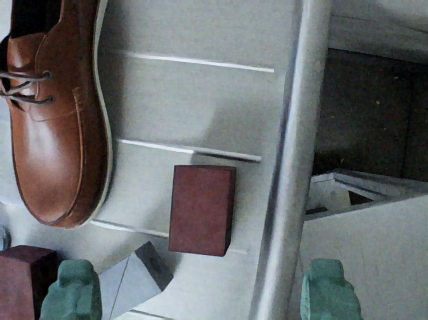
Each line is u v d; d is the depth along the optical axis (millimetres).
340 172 1001
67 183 323
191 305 359
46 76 279
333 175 1069
